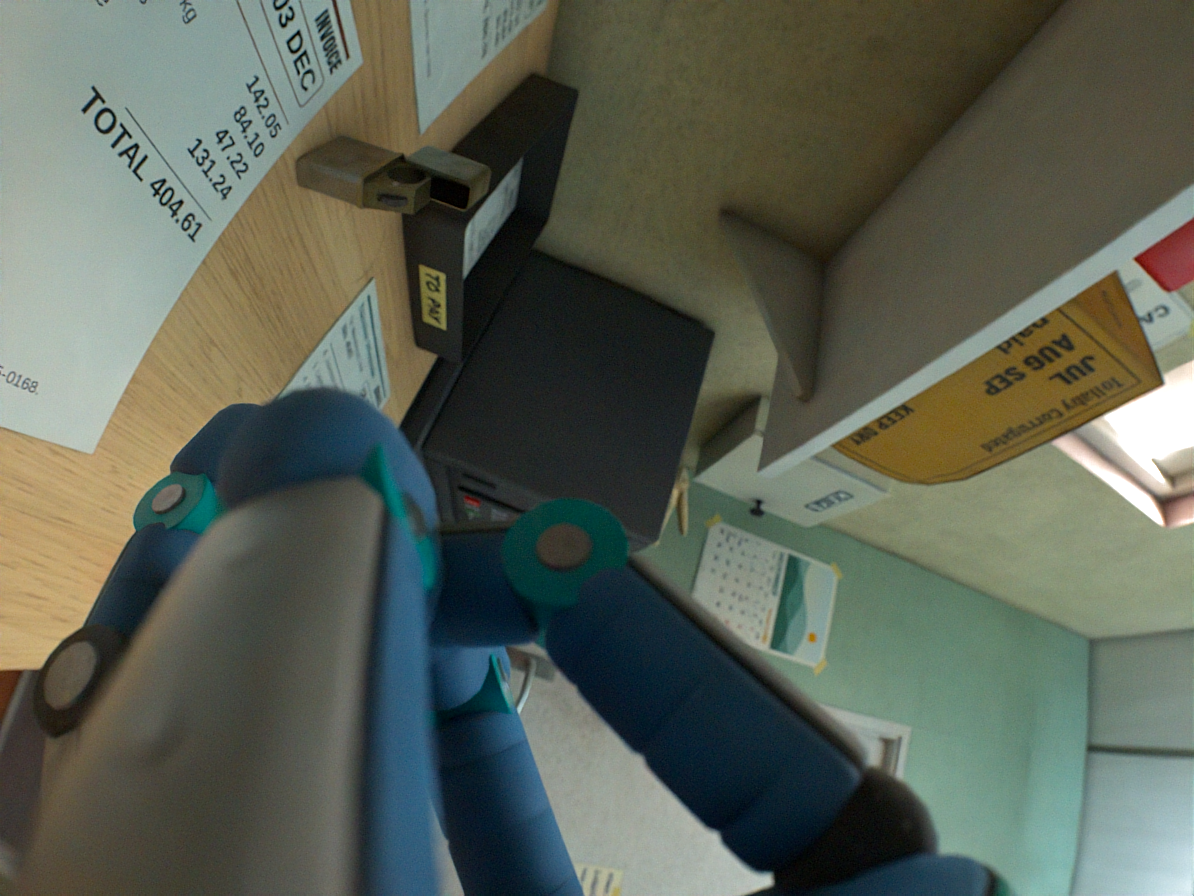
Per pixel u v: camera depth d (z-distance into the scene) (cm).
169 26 9.6
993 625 128.4
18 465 10.6
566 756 92.6
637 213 58.3
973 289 28.8
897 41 32.2
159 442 17.1
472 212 31.0
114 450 14.7
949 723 113.3
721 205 53.6
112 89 9.0
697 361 68.3
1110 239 18.7
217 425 7.0
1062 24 23.9
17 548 11.1
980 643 124.8
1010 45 28.6
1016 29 27.4
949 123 36.4
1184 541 73.8
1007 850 104.2
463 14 24.4
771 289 51.1
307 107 17.2
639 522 57.9
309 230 22.0
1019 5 25.8
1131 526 77.0
